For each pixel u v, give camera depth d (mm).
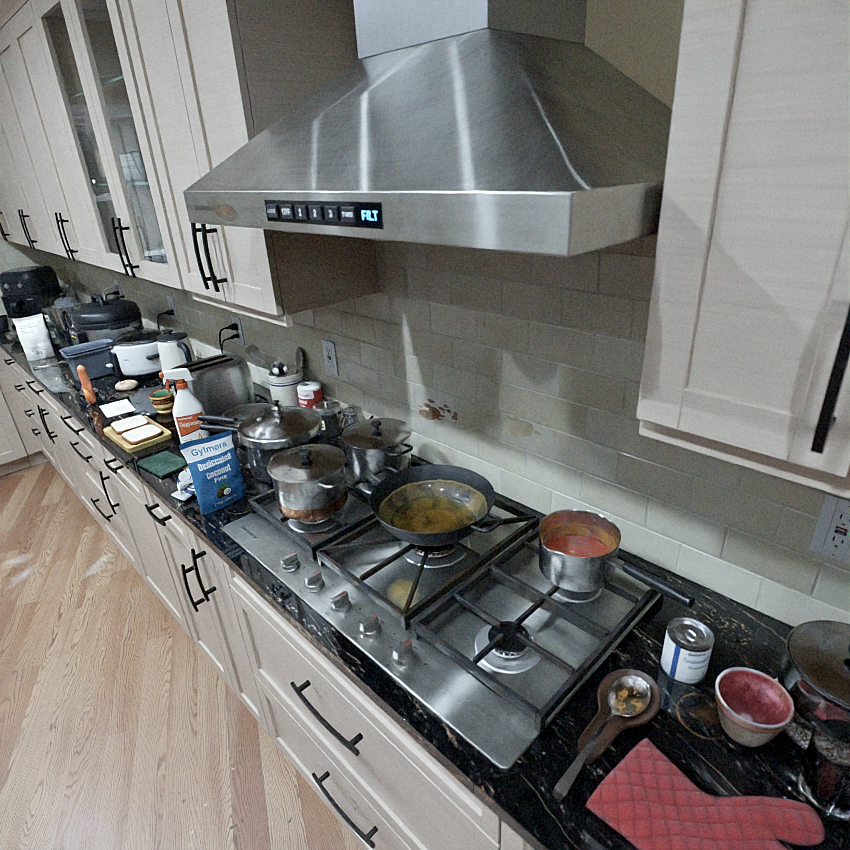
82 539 2962
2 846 1599
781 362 620
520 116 644
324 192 804
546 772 822
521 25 839
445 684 962
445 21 839
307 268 1391
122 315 2632
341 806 1486
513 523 1371
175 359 2248
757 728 781
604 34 929
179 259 1682
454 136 697
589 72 848
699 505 1096
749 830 718
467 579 1199
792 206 563
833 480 632
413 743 1003
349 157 817
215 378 1971
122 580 2648
